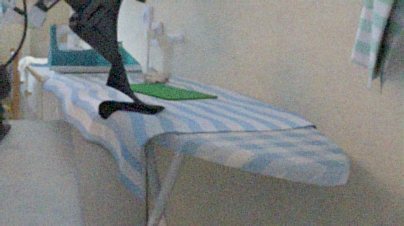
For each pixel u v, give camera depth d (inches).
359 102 34.64
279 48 43.83
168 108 36.91
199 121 32.21
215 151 25.82
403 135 30.90
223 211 54.72
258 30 47.01
